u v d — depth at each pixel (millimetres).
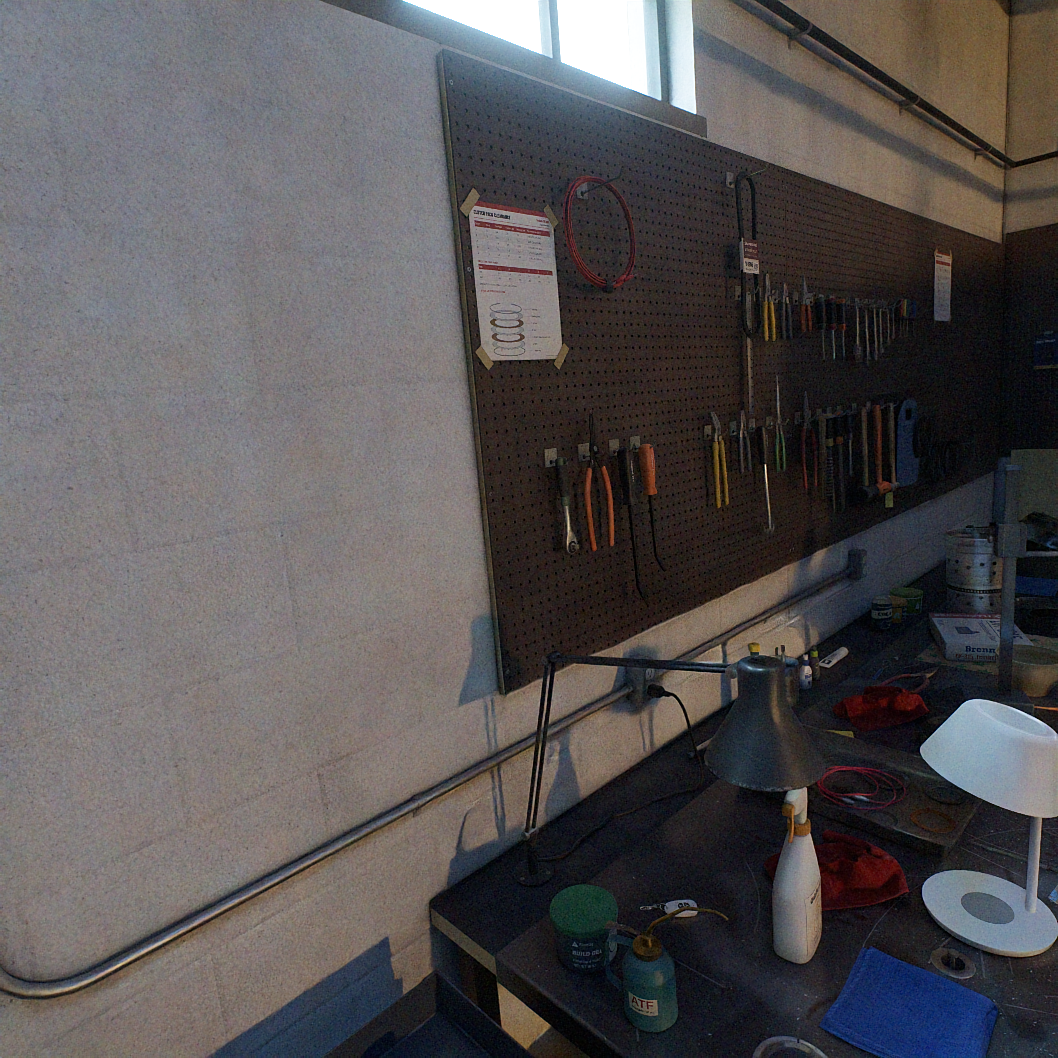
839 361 2326
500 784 1416
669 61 1741
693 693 1889
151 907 969
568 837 1474
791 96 2023
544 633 1443
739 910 1221
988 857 1298
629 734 1703
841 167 2279
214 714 1010
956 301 3119
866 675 2138
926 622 2544
